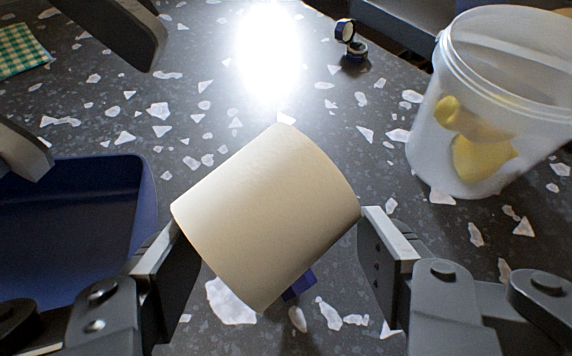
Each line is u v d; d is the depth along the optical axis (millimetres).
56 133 516
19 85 581
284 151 93
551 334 55
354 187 464
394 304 79
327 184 90
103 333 55
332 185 91
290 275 93
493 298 66
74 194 443
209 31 691
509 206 450
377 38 2178
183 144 506
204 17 723
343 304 371
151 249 86
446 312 56
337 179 91
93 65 618
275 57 641
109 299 64
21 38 660
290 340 348
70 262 391
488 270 396
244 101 566
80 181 429
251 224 85
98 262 391
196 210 88
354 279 388
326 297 375
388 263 80
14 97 563
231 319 360
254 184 89
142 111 548
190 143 508
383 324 359
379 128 533
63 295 368
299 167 90
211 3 760
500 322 61
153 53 97
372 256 95
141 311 70
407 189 464
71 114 541
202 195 92
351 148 507
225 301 371
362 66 629
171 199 448
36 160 72
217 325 356
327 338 350
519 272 67
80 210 432
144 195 369
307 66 626
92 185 437
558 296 59
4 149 66
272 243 86
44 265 388
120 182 439
